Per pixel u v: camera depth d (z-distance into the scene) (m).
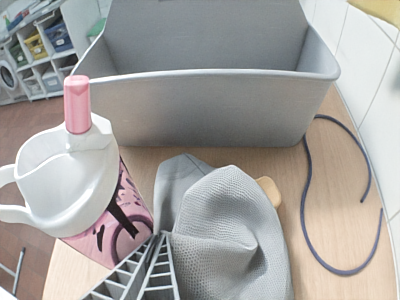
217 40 0.289
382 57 0.205
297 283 0.179
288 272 0.156
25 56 1.649
